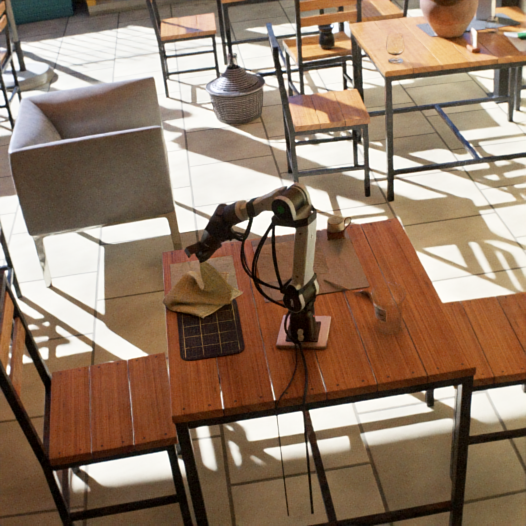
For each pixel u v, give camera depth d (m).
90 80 6.402
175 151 5.157
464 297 3.639
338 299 2.489
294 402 2.161
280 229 4.262
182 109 5.714
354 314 2.420
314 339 2.323
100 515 2.583
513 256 3.866
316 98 4.488
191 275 2.572
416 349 2.266
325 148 4.995
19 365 2.435
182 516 2.644
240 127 5.366
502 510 2.653
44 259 3.931
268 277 2.612
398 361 2.229
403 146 4.926
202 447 3.032
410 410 3.090
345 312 2.432
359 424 3.056
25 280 4.086
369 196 4.461
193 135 5.332
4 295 2.508
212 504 2.800
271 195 2.135
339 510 2.728
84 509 2.825
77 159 3.676
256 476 2.890
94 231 4.425
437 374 2.175
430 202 4.351
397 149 4.900
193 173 4.881
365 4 5.880
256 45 6.704
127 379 2.691
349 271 2.600
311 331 2.301
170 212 3.911
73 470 2.959
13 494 2.906
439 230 4.115
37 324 3.766
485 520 2.627
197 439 3.069
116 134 3.662
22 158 3.634
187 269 2.697
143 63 6.605
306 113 4.330
